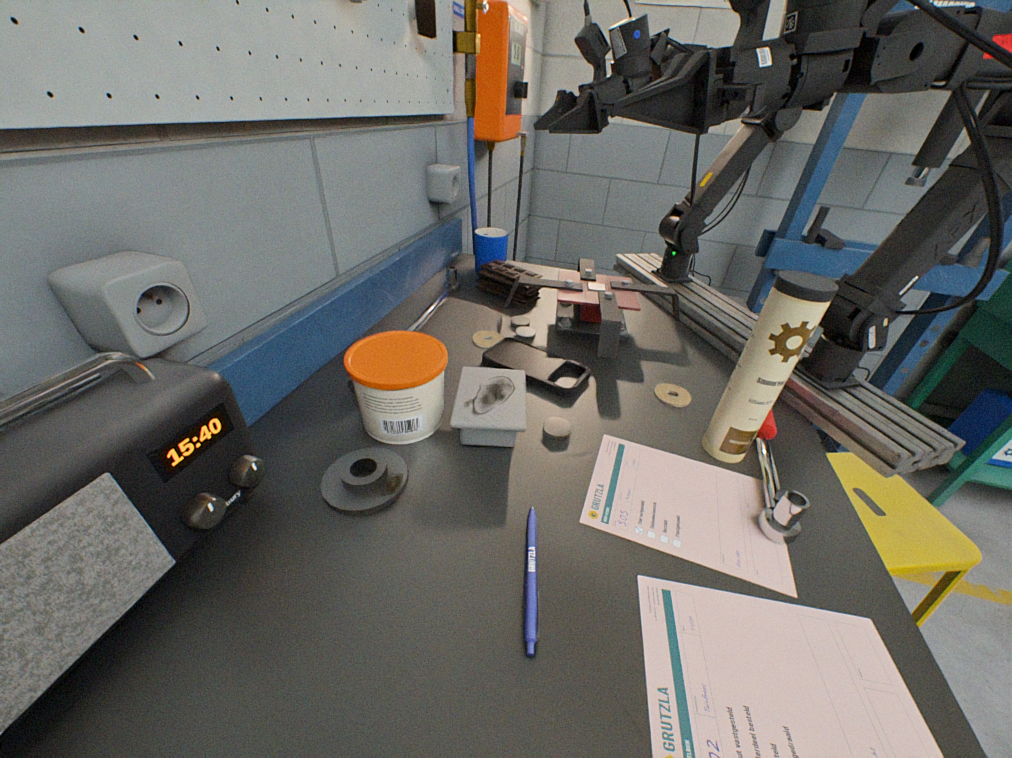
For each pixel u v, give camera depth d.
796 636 0.349
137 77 0.321
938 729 0.303
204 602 0.335
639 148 1.677
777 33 1.398
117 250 0.350
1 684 0.236
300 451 0.477
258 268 0.495
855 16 0.333
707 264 1.860
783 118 0.765
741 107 0.369
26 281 0.299
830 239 1.382
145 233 0.368
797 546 0.425
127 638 0.310
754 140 0.792
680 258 0.902
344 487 0.429
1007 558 1.504
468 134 0.917
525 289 0.844
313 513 0.411
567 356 0.702
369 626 0.330
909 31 0.345
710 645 0.338
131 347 0.331
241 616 0.329
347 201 0.631
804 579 0.394
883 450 0.514
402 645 0.321
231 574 0.355
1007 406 1.560
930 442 0.521
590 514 0.436
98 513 0.268
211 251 0.432
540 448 0.513
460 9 0.859
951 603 1.341
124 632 0.313
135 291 0.323
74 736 0.263
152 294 0.341
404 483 0.442
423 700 0.293
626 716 0.295
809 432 0.583
